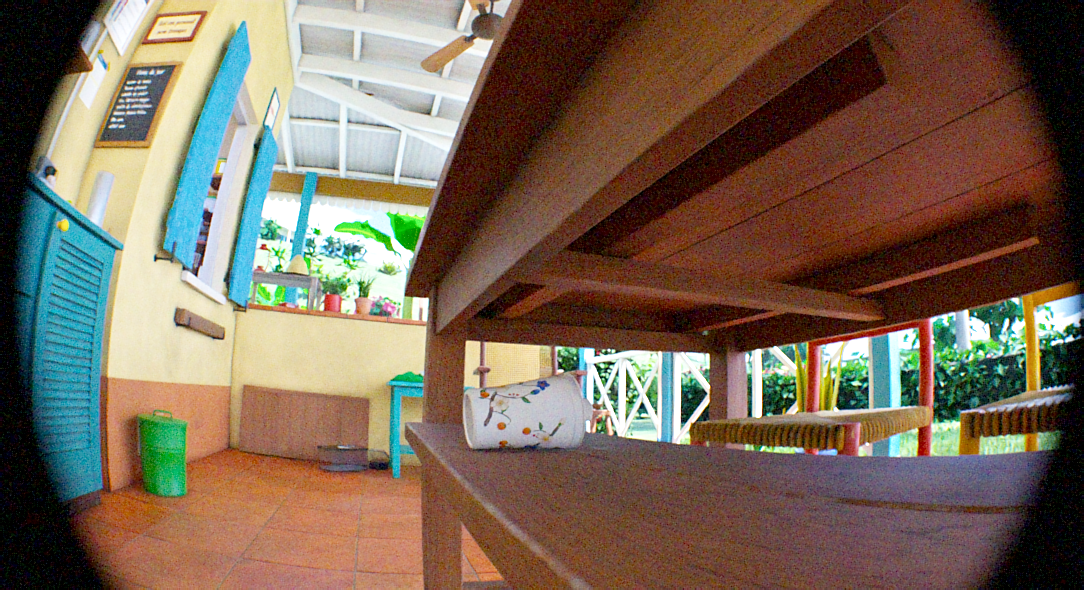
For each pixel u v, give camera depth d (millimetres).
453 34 2979
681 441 5334
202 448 2048
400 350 3133
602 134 267
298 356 2873
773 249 661
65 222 695
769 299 632
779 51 137
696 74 181
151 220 1394
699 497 236
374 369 3045
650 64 218
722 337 1178
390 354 3104
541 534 174
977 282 554
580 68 300
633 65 235
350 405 2898
